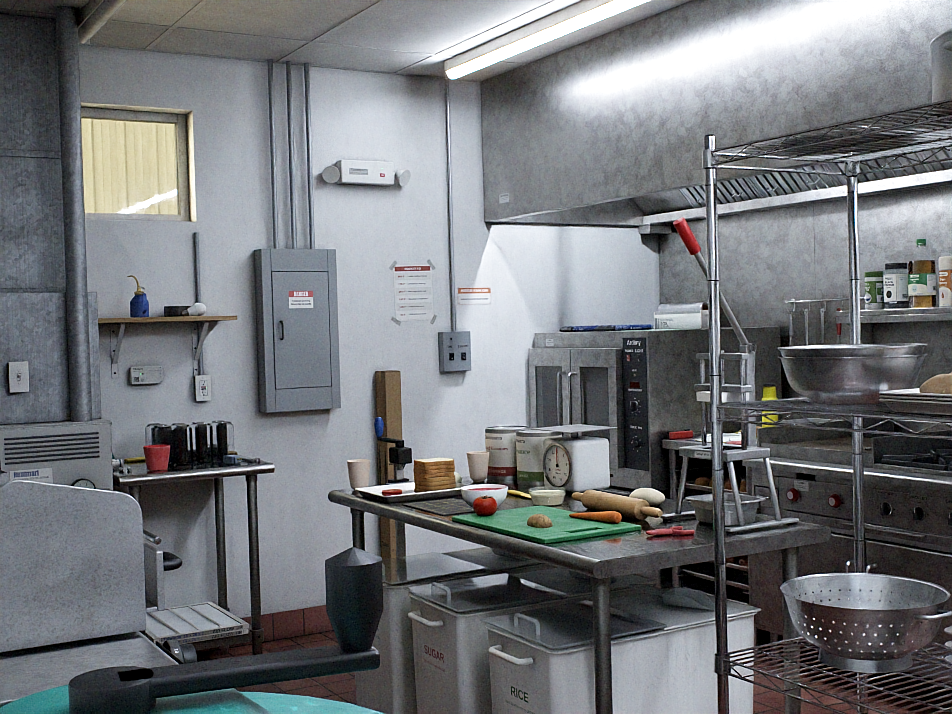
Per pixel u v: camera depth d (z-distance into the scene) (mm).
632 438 5472
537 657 2850
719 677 2525
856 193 2715
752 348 3141
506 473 4094
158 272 5195
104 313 5078
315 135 5568
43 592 1690
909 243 5136
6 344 4425
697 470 5508
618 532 2996
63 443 4432
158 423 5020
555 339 5997
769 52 4252
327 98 5597
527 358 6184
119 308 5110
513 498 3659
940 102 1988
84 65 5027
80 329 4475
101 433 4503
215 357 5329
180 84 5238
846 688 4533
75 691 545
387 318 5767
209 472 4706
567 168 5374
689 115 4639
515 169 5756
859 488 2731
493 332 6076
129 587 1752
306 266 5443
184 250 5253
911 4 3713
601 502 3313
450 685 3241
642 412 5400
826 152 2553
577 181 5310
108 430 4516
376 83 5727
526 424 6184
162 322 5205
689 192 6112
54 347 4513
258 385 5428
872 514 4328
